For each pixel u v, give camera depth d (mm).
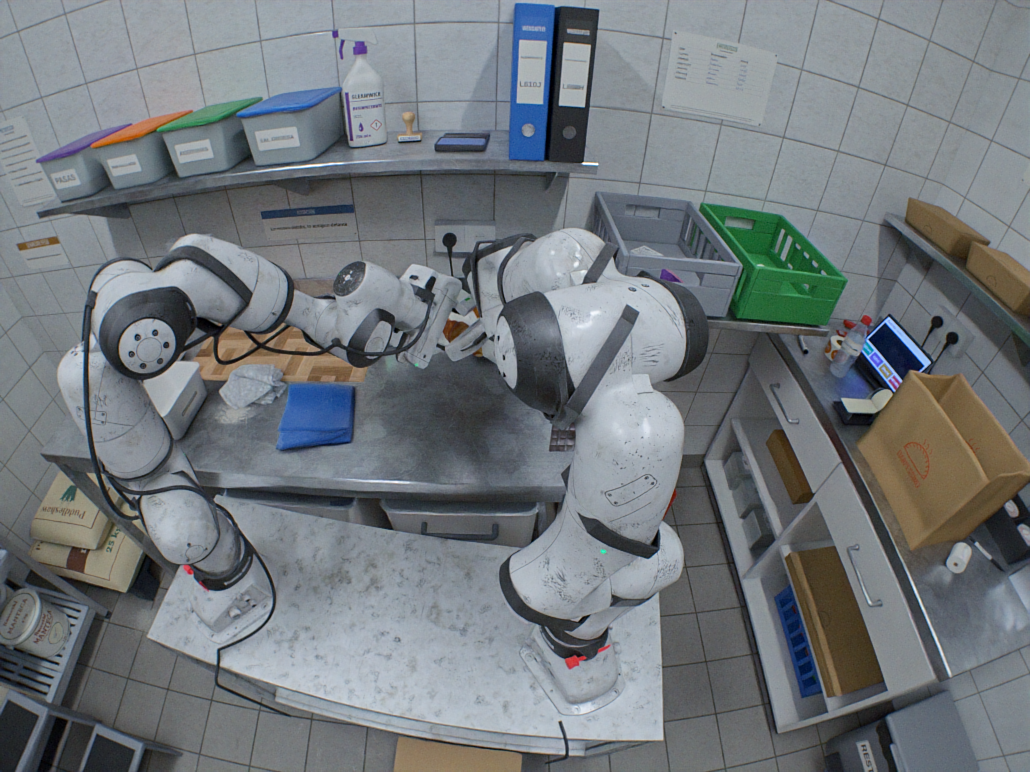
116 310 390
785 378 1365
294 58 908
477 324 986
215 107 884
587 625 638
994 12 713
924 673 685
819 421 1188
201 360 1185
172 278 464
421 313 858
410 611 857
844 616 1155
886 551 872
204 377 1135
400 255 1335
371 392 1128
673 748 1252
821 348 1369
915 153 1050
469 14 875
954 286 1117
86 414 403
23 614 1026
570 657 694
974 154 959
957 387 902
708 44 912
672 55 939
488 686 760
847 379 1262
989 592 736
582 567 496
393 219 1252
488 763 1065
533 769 1209
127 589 1303
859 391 1225
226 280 501
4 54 710
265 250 1287
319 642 790
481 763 1064
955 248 960
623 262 938
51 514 1252
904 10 771
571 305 404
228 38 842
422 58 944
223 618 753
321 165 868
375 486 955
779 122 1042
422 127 1070
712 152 1119
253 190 1146
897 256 1314
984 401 1016
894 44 839
